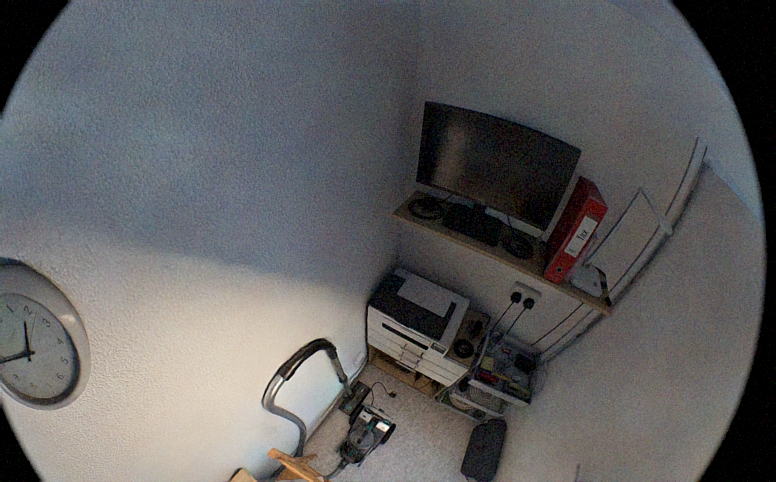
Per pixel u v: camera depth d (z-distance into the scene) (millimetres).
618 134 382
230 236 383
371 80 509
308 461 1116
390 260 1243
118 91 116
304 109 396
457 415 1446
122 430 209
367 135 611
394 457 1249
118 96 120
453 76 611
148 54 121
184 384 368
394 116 683
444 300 1071
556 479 488
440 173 753
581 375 729
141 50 109
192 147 253
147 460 259
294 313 665
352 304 1033
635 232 488
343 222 702
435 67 619
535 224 651
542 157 518
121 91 120
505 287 1024
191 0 111
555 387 897
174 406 347
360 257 907
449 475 1121
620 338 558
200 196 300
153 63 136
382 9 383
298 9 246
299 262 596
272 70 293
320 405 1261
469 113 569
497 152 595
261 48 251
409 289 1119
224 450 552
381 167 757
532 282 914
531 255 706
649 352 369
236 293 444
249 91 283
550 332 992
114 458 167
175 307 319
